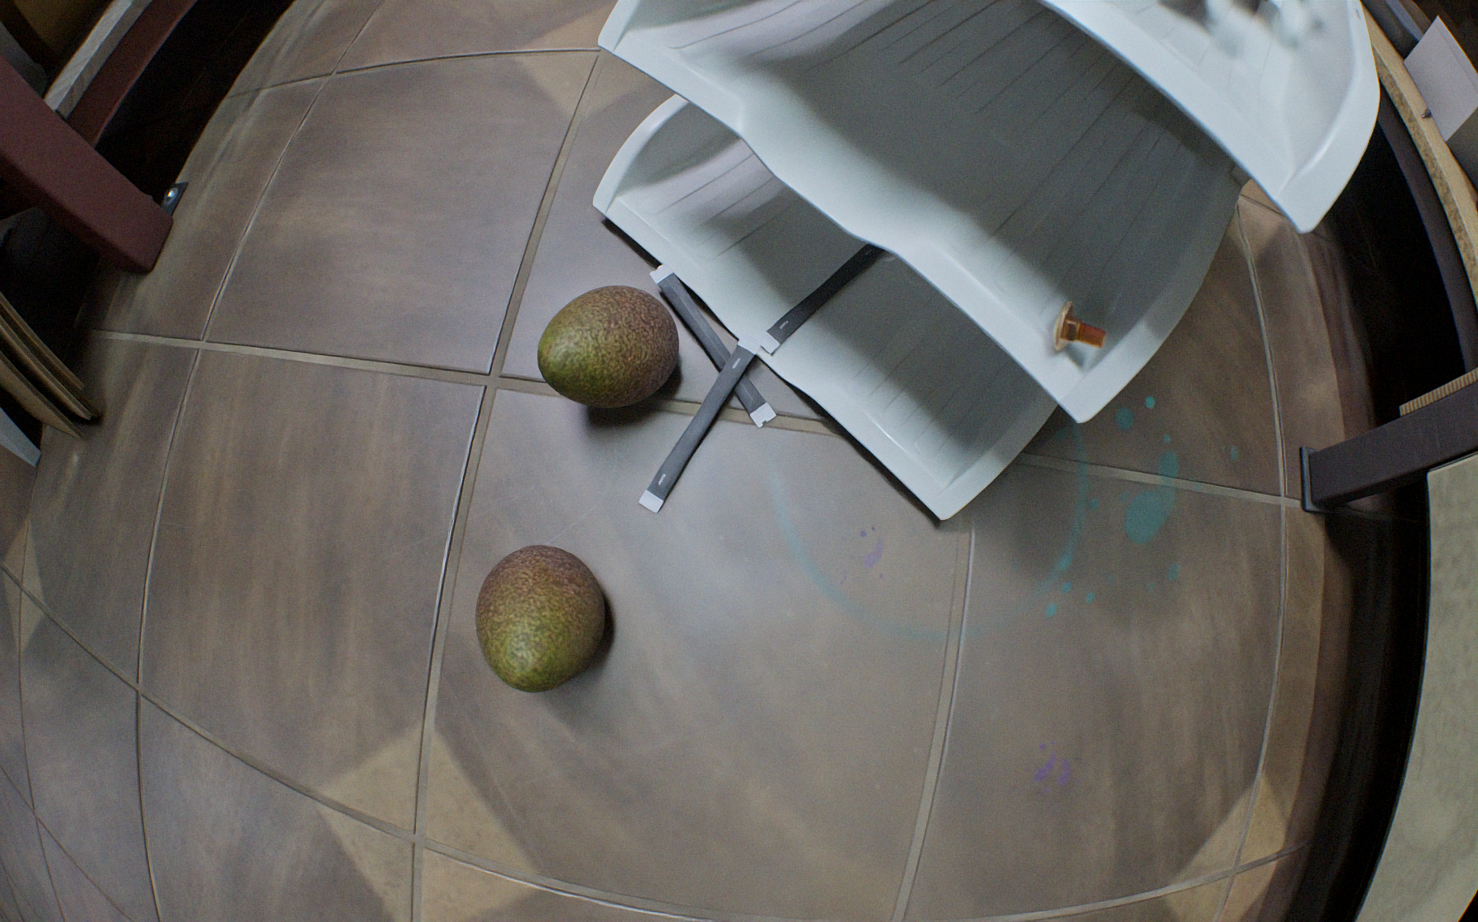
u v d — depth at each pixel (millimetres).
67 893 221
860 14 282
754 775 296
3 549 326
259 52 472
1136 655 303
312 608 320
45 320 397
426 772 298
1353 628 291
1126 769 284
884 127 258
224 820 278
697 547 328
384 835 284
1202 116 111
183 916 247
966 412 333
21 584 320
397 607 321
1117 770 285
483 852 283
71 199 270
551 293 369
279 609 320
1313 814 252
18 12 152
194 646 312
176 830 271
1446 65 129
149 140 454
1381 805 237
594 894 280
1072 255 237
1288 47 146
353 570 327
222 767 289
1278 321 360
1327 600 300
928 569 322
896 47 274
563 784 295
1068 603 314
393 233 387
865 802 290
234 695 304
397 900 271
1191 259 189
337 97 433
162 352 373
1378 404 339
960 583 322
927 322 354
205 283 387
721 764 298
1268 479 327
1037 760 291
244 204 407
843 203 246
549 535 331
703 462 340
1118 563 318
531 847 285
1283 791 264
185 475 344
